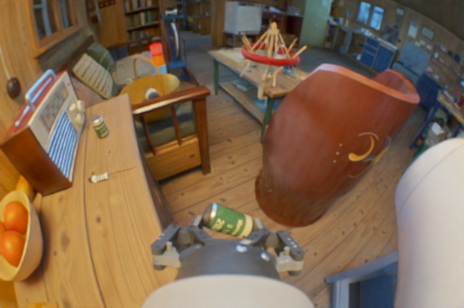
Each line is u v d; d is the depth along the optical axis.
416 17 1.949
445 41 1.539
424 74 2.261
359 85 0.355
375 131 0.420
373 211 1.070
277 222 1.023
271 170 0.814
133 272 0.219
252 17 2.740
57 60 0.688
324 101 0.443
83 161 0.359
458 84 1.674
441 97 1.040
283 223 0.999
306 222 0.981
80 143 0.399
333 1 3.686
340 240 0.944
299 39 3.666
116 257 0.230
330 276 0.735
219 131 1.570
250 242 0.149
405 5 1.962
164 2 2.294
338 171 0.571
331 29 3.882
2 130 0.235
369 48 3.339
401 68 2.747
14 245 0.114
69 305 0.143
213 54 1.571
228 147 1.445
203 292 0.054
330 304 0.676
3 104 0.236
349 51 4.054
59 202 0.275
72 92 0.385
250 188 1.200
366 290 0.525
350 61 3.852
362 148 0.476
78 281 0.182
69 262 0.199
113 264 0.221
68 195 0.291
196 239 0.162
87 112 0.501
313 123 0.508
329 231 0.991
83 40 1.255
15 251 0.111
